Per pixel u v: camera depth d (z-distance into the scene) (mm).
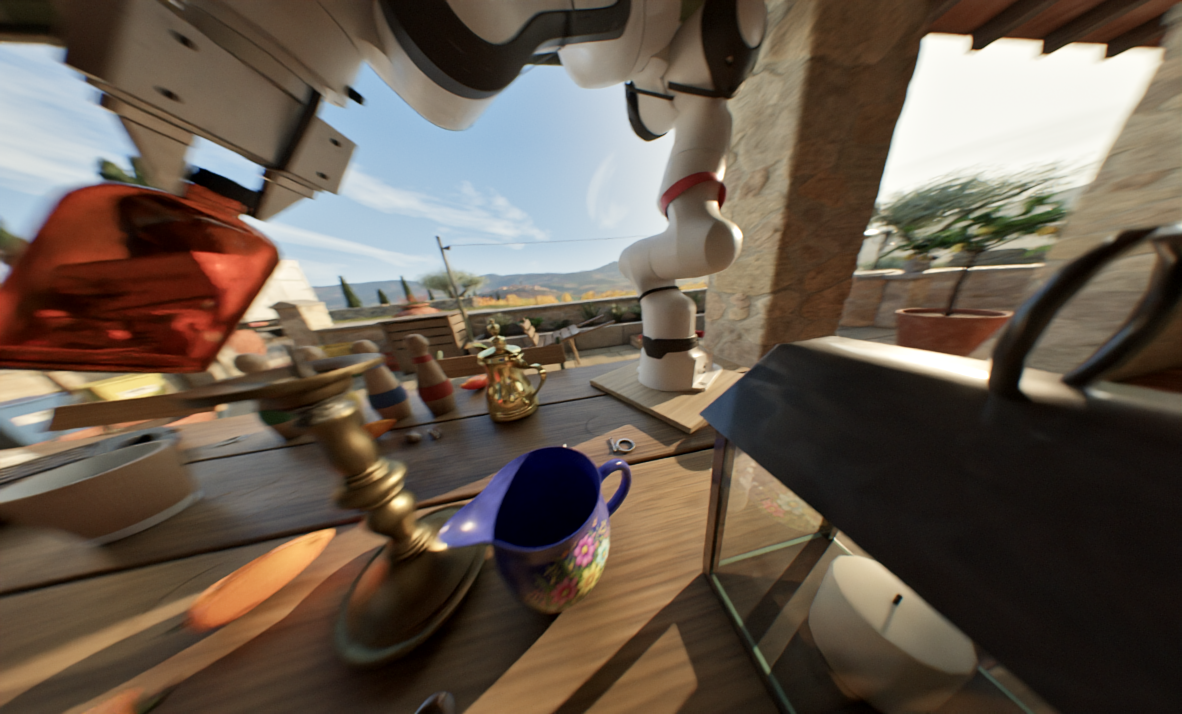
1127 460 53
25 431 1877
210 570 238
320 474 361
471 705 146
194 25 148
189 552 259
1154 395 66
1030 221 1502
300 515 292
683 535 230
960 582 57
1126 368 1394
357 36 186
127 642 190
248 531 277
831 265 787
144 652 183
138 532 290
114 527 277
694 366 469
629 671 153
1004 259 9968
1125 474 52
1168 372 1462
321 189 237
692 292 3771
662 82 355
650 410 433
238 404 2382
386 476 172
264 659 173
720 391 471
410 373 2851
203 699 158
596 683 150
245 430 522
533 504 240
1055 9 1175
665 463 320
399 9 148
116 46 128
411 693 152
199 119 158
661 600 185
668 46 326
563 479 246
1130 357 72
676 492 276
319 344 3087
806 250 757
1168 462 50
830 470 87
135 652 184
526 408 461
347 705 150
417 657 167
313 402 136
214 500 329
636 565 209
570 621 178
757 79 704
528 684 152
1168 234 54
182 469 323
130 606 214
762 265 796
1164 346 1401
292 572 210
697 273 387
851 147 662
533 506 240
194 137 166
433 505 294
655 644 163
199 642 186
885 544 68
